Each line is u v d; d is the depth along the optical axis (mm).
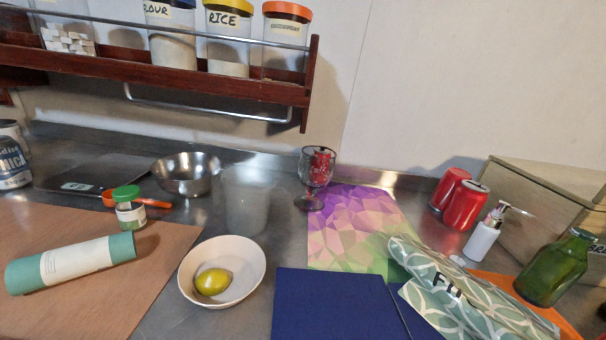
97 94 689
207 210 505
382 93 629
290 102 418
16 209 428
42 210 435
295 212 542
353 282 362
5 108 680
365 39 577
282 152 727
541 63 572
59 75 673
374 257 434
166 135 731
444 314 330
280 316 300
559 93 598
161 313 295
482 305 333
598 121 620
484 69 587
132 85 670
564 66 571
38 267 285
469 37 559
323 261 408
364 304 331
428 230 545
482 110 629
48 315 274
